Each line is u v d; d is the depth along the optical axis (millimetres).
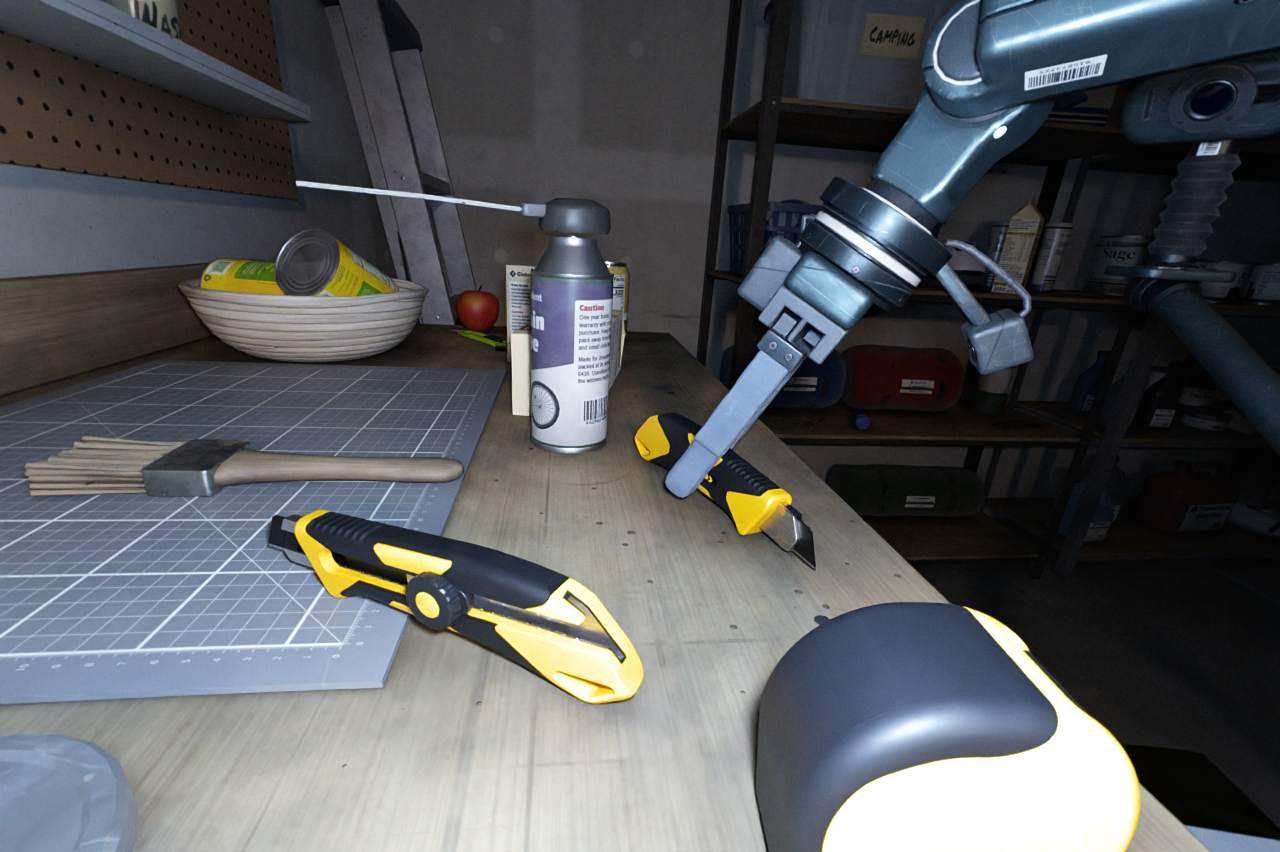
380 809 157
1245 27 177
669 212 1852
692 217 1866
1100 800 113
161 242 677
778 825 132
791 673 140
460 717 189
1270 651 1681
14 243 499
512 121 1708
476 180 1752
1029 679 118
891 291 270
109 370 558
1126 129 404
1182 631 1748
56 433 390
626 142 1765
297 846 147
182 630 215
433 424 454
